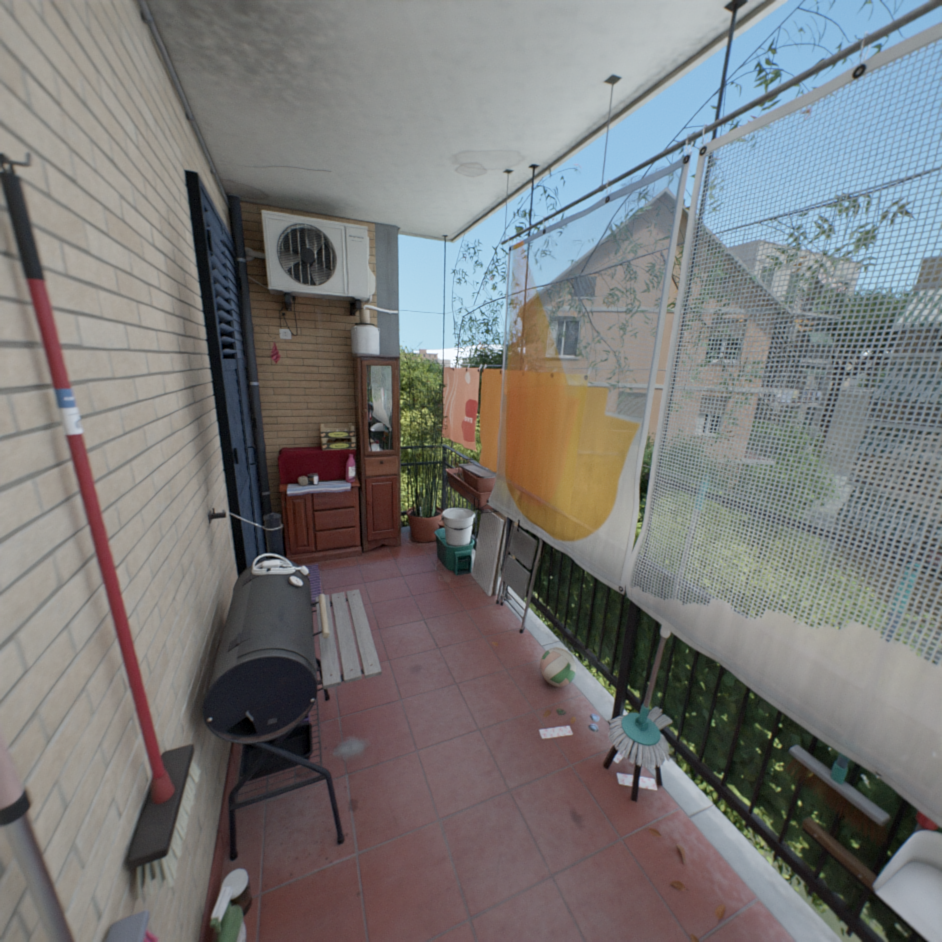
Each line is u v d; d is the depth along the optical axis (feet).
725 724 5.248
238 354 9.056
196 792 4.191
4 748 1.536
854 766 3.942
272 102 6.355
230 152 7.957
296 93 6.120
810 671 3.815
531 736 6.723
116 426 3.027
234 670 4.135
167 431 4.183
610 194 5.791
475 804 5.657
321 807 5.548
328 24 4.841
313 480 11.714
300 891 4.665
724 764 5.285
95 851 2.326
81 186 2.776
